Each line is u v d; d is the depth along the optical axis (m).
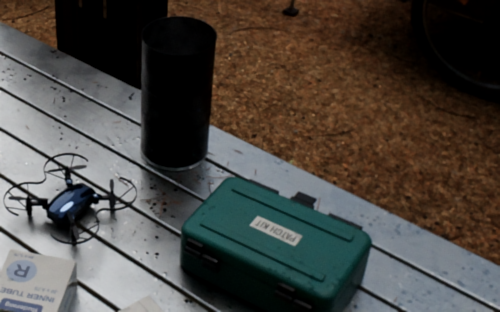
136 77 1.975
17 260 1.059
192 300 1.066
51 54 1.515
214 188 1.219
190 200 1.201
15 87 1.438
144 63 1.180
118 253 1.125
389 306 1.038
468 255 1.099
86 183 1.237
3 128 1.349
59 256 1.124
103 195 1.178
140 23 1.897
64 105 1.392
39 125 1.351
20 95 1.419
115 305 1.056
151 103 1.201
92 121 1.355
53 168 1.267
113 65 2.015
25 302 1.005
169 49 1.242
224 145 1.295
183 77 1.153
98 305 1.056
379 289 1.060
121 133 1.327
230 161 1.265
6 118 1.369
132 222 1.170
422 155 2.393
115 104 1.389
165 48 1.240
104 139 1.317
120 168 1.261
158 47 1.234
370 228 1.144
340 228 1.048
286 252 1.020
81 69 1.473
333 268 0.997
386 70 2.731
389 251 1.110
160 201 1.201
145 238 1.145
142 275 1.092
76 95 1.413
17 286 1.025
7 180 1.257
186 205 1.193
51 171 1.211
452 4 2.621
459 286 1.059
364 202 1.184
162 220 1.171
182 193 1.213
